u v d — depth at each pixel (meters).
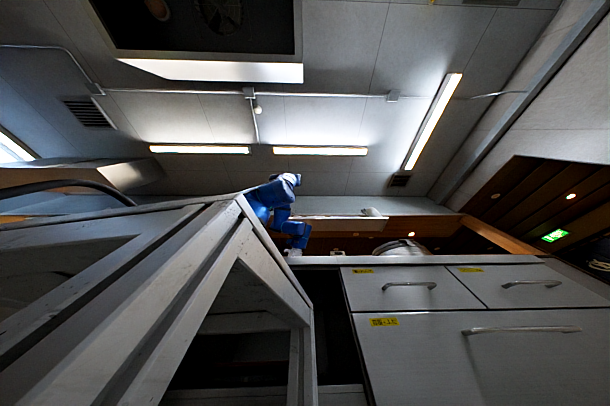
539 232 2.973
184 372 0.407
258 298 0.163
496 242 1.605
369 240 3.039
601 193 2.310
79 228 0.106
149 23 1.085
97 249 0.093
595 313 0.383
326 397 0.274
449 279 0.466
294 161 2.068
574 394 0.262
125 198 0.127
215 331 0.297
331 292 0.626
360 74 1.468
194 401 0.268
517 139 1.450
